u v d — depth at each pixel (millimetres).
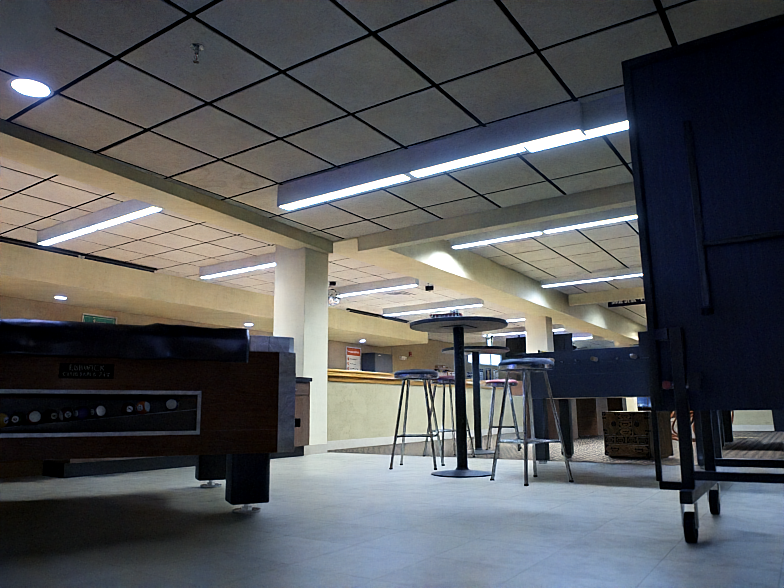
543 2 2777
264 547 2022
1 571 1702
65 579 1628
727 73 2191
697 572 1644
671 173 2264
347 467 4793
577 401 8999
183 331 2586
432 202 5505
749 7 2803
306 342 6325
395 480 3898
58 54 3135
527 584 1568
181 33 2981
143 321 11458
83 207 6750
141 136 4107
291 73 3358
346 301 12863
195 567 1764
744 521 2345
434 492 3323
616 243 8474
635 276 10646
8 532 2252
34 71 3287
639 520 2418
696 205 2158
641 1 2768
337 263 9503
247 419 2660
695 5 2793
